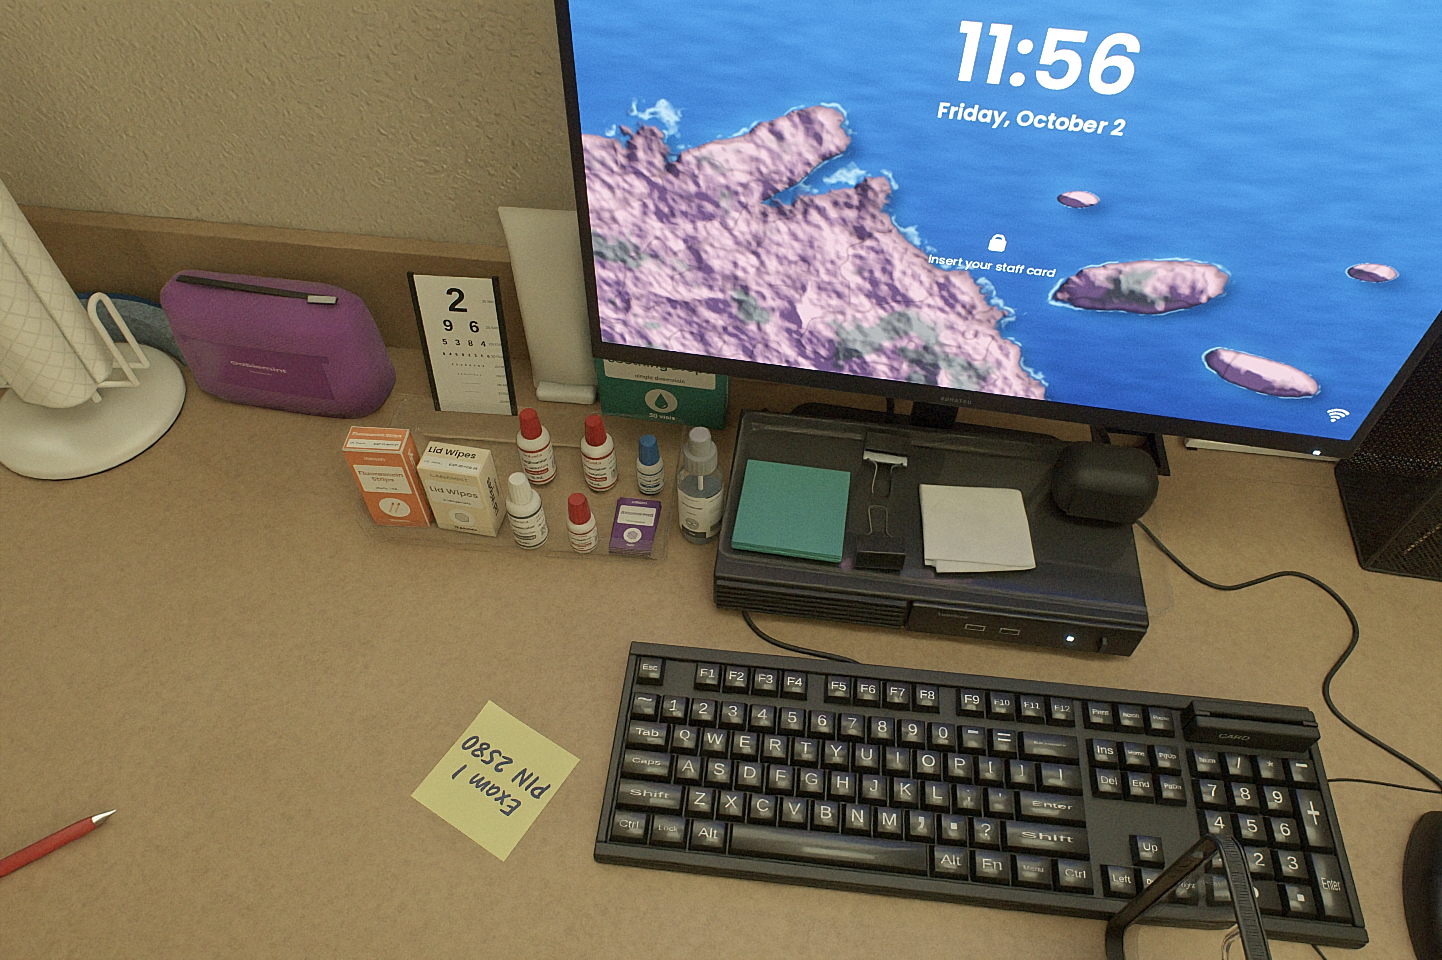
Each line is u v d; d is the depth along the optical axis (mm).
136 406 798
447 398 811
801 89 498
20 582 709
